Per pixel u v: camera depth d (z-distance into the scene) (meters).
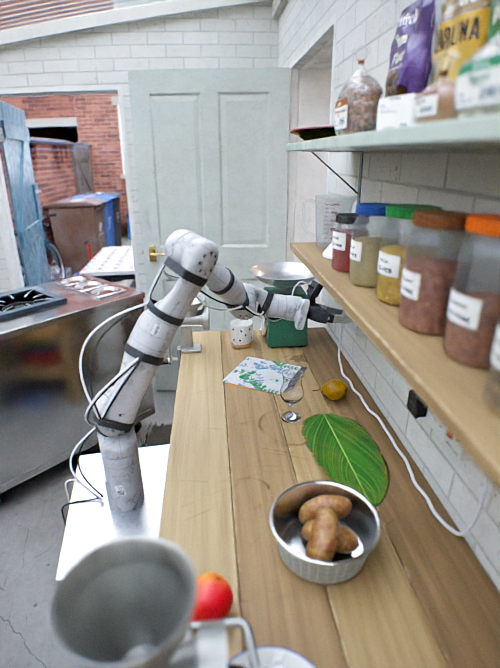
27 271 3.310
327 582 0.718
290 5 2.249
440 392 0.508
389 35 1.056
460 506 0.832
